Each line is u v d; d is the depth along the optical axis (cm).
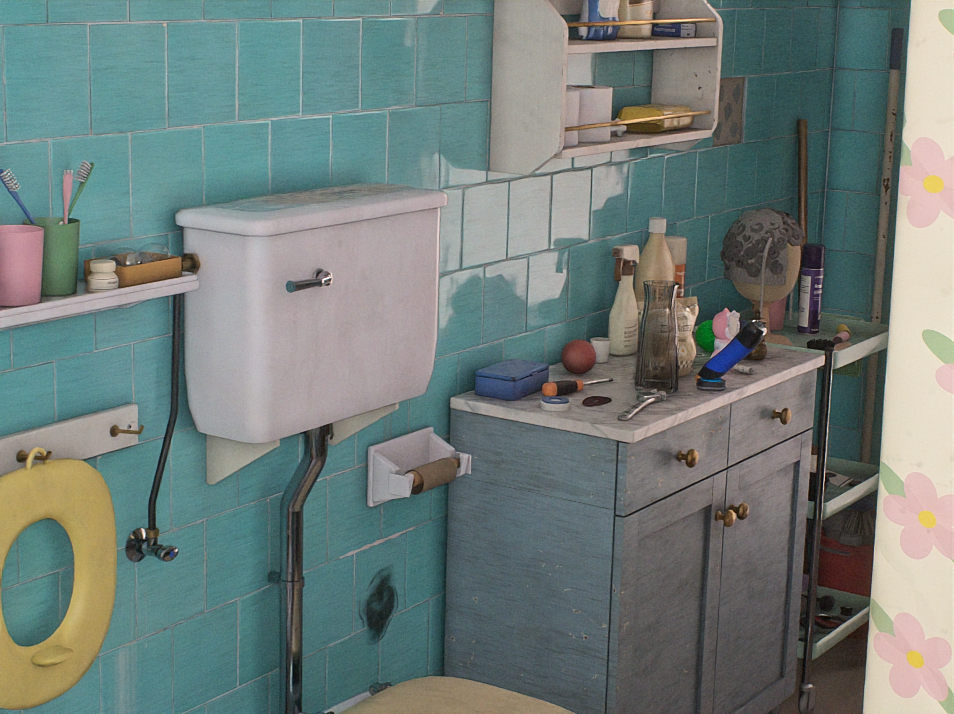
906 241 96.9
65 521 251.6
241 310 262.5
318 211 268.0
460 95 324.7
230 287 263.0
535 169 330.3
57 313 234.9
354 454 314.0
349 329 278.7
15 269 232.2
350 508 315.2
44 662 248.4
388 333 287.3
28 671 248.8
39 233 233.3
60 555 259.1
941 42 93.9
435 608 342.1
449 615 342.8
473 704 290.8
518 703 291.9
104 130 254.2
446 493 339.6
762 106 427.6
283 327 265.5
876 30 450.7
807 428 379.8
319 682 315.1
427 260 293.2
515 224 346.0
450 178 325.9
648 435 317.8
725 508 351.9
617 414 324.5
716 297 422.0
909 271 96.9
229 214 261.6
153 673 279.1
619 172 376.1
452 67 321.4
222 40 271.6
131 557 270.9
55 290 241.2
